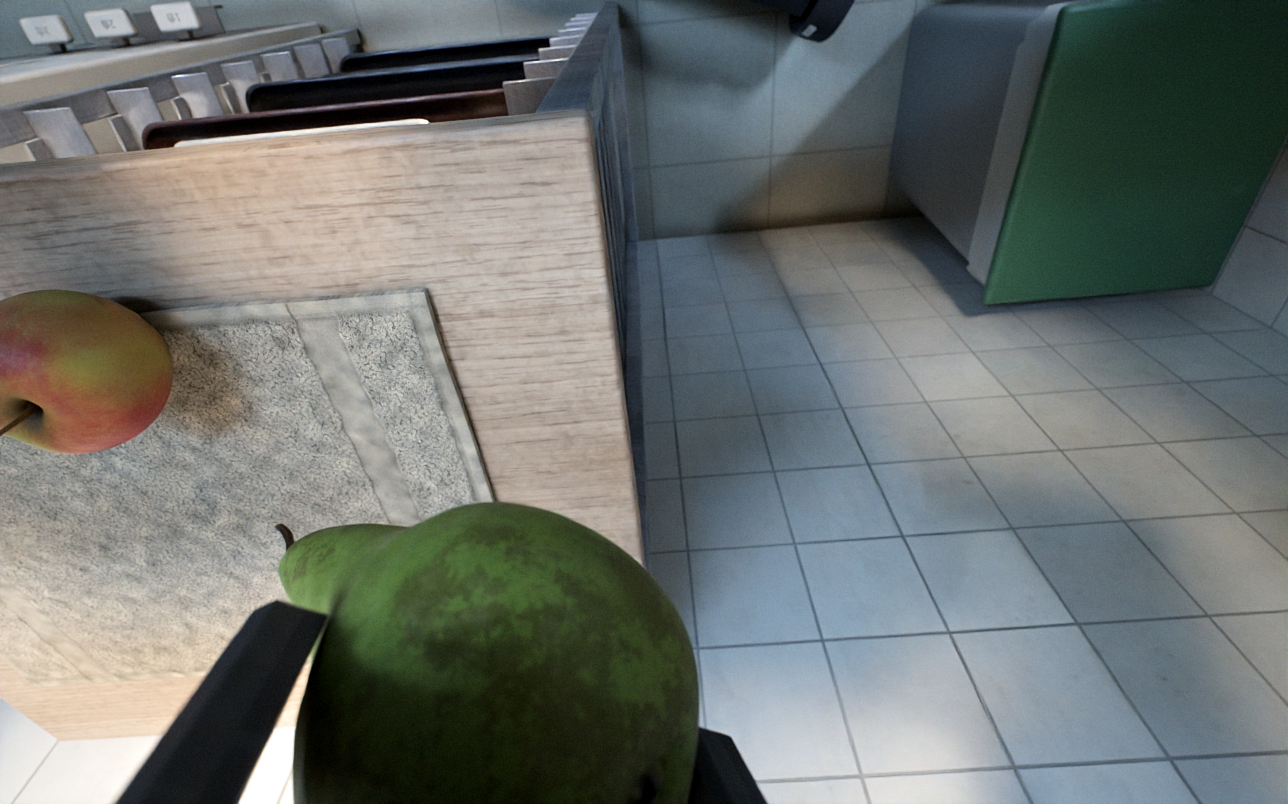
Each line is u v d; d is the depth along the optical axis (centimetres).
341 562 10.8
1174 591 49.4
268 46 84.2
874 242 111.5
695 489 63.4
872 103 107.9
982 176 80.3
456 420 28.2
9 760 46.0
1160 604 48.6
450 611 7.2
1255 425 64.2
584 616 7.5
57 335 20.6
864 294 95.4
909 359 79.7
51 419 21.3
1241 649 45.1
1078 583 50.7
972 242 83.9
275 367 26.4
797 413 72.4
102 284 24.4
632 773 7.2
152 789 5.1
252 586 34.9
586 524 33.0
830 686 45.4
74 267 24.0
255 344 25.7
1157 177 70.8
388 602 7.6
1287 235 75.6
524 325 25.8
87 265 23.9
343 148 21.6
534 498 31.8
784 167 114.0
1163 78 64.7
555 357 26.8
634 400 71.4
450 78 66.1
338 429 28.4
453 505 31.4
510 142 21.5
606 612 7.7
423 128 21.9
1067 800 38.3
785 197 117.3
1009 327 84.0
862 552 55.1
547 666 7.0
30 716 43.6
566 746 6.7
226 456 29.2
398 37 100.7
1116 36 62.4
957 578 52.1
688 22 100.2
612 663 7.4
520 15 99.2
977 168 81.4
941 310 89.3
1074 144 68.5
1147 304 85.9
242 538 32.6
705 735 10.1
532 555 7.9
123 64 60.2
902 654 47.0
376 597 7.9
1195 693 42.8
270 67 73.6
